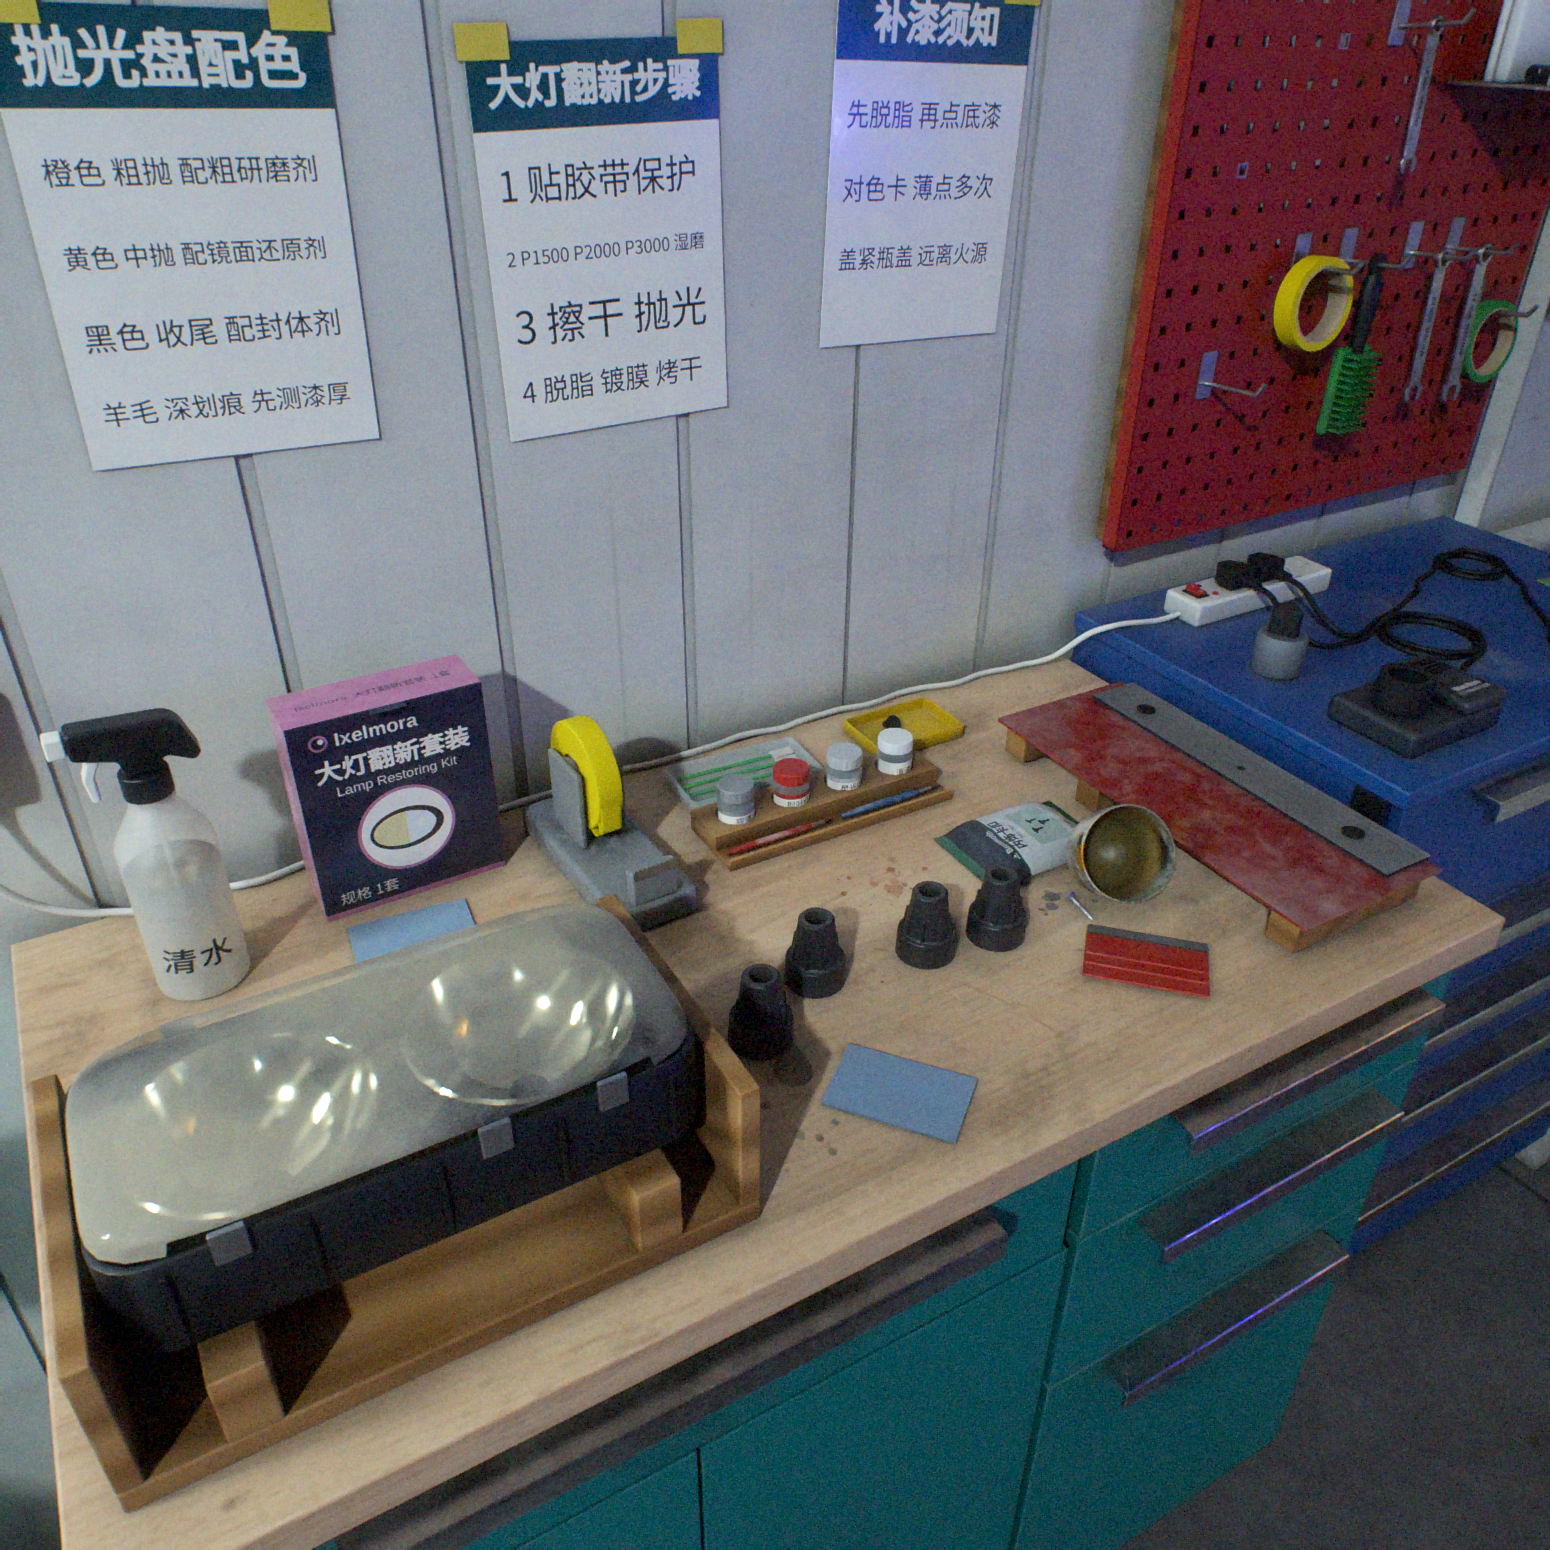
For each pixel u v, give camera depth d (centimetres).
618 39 97.0
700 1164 83.0
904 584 138.0
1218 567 150.0
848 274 116.5
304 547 103.3
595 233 103.0
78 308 87.5
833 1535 102.2
